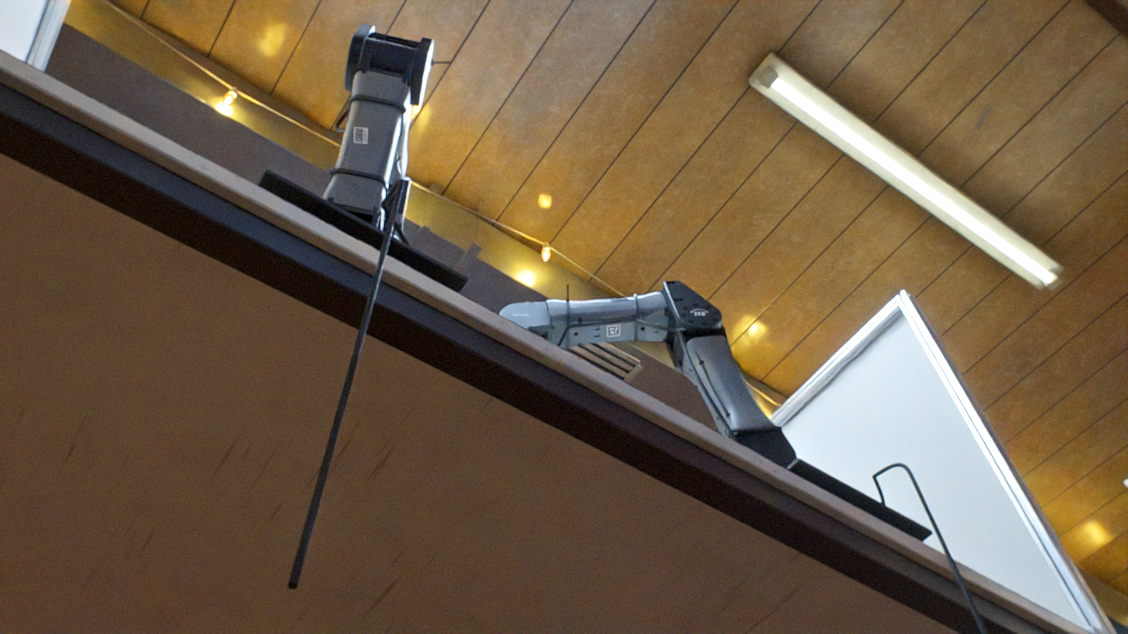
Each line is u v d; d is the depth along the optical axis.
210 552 0.935
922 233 3.039
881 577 0.921
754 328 3.241
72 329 0.784
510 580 0.967
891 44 2.693
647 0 2.611
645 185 2.927
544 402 0.793
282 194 0.763
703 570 0.962
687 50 2.691
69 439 0.850
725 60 2.709
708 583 0.973
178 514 0.905
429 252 2.726
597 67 2.714
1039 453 3.581
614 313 1.329
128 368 0.807
